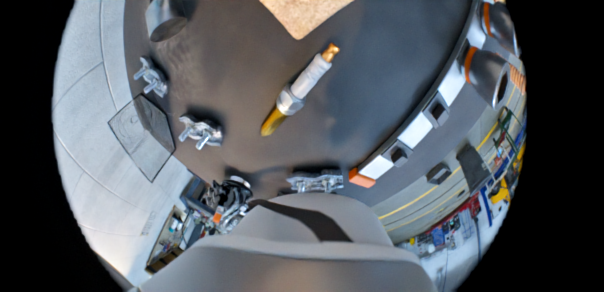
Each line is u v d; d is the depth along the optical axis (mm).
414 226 3257
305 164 131
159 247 565
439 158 97
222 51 88
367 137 101
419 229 3798
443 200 1945
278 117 90
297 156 127
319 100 94
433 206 2138
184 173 972
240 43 83
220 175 189
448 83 55
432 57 58
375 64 73
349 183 137
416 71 67
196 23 79
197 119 121
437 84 61
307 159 126
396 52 66
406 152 89
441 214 2662
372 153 109
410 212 2306
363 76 79
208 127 114
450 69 50
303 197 59
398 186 131
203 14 75
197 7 72
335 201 53
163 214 670
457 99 62
